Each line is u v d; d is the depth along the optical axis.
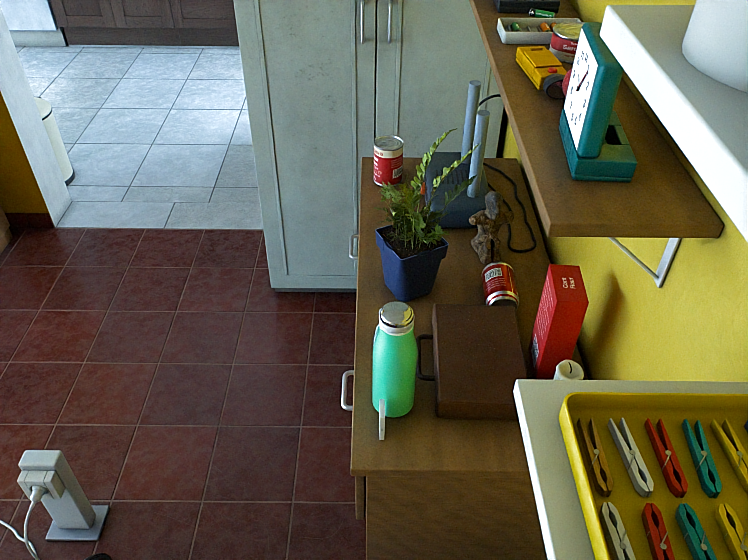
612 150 0.797
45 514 1.759
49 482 1.505
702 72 0.319
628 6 0.394
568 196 0.773
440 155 1.615
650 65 0.333
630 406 0.594
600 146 0.767
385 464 1.014
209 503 1.786
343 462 1.887
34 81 3.866
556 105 0.957
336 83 1.823
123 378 2.124
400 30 1.720
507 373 1.093
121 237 2.705
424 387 1.132
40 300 2.408
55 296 2.425
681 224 0.731
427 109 1.874
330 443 1.937
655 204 0.761
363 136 1.933
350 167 2.005
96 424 1.987
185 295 2.433
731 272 0.718
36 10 4.077
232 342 2.250
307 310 2.375
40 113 2.765
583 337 1.215
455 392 1.061
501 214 1.369
